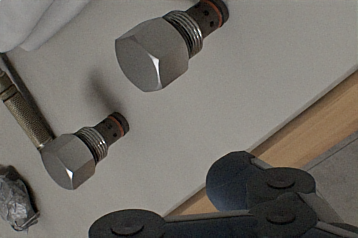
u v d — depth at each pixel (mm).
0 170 591
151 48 294
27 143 529
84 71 426
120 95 414
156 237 150
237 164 195
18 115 481
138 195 459
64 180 404
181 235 152
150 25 299
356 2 273
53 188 539
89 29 401
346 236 147
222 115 362
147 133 416
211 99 361
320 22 290
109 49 398
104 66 410
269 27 310
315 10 288
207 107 367
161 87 300
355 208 1833
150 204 455
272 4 302
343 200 1848
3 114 531
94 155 406
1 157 575
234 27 324
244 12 315
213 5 317
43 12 374
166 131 402
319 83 307
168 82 301
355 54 286
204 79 357
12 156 559
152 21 301
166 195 437
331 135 317
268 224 152
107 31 390
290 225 151
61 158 396
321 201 177
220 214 157
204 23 313
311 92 313
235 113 355
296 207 157
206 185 200
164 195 438
